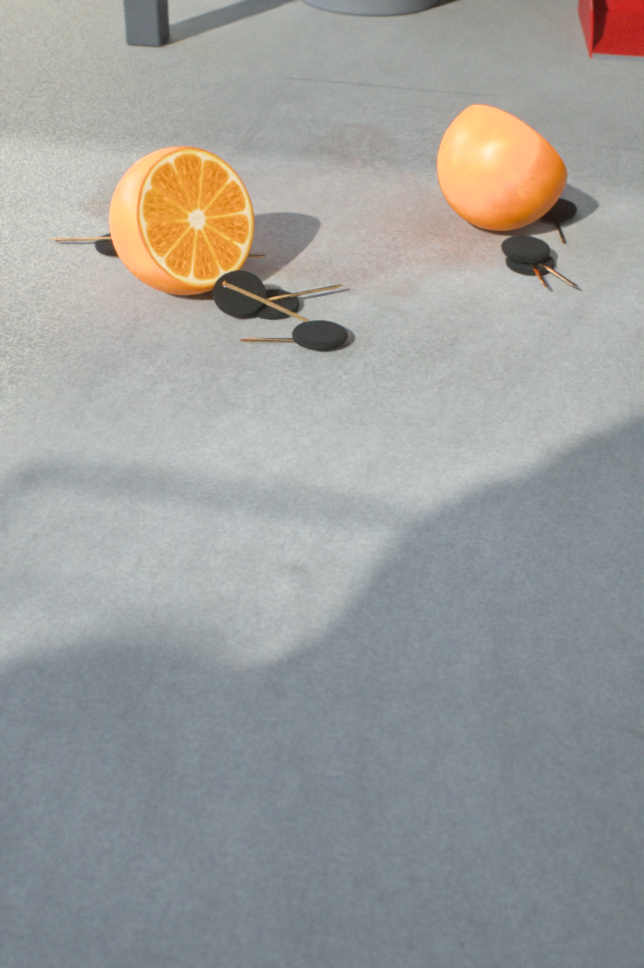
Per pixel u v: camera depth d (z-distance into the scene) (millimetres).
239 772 482
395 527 611
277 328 772
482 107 843
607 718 509
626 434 683
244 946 419
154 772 481
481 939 423
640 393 719
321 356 745
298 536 603
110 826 459
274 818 464
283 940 421
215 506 621
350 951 418
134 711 507
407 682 524
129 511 616
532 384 724
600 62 1241
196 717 505
